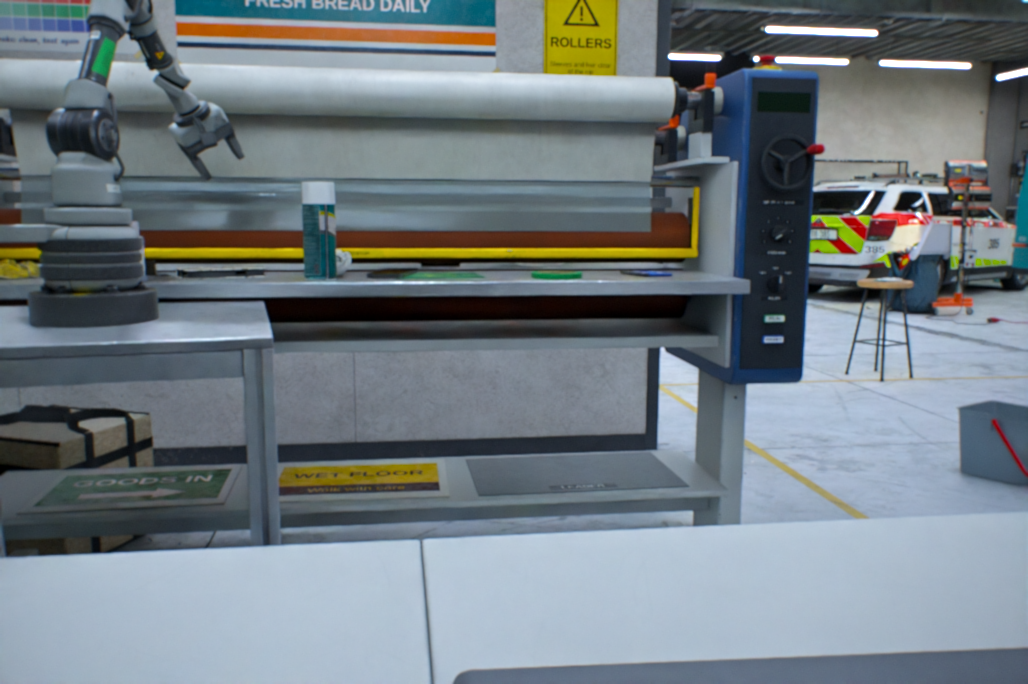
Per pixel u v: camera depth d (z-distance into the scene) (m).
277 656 0.252
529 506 2.097
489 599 0.291
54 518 1.819
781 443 3.964
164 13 3.223
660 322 2.148
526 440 3.656
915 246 9.276
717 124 1.940
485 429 3.631
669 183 2.013
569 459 2.258
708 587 0.301
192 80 1.718
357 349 1.814
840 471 3.534
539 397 3.643
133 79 1.703
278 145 1.863
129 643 0.260
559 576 0.309
